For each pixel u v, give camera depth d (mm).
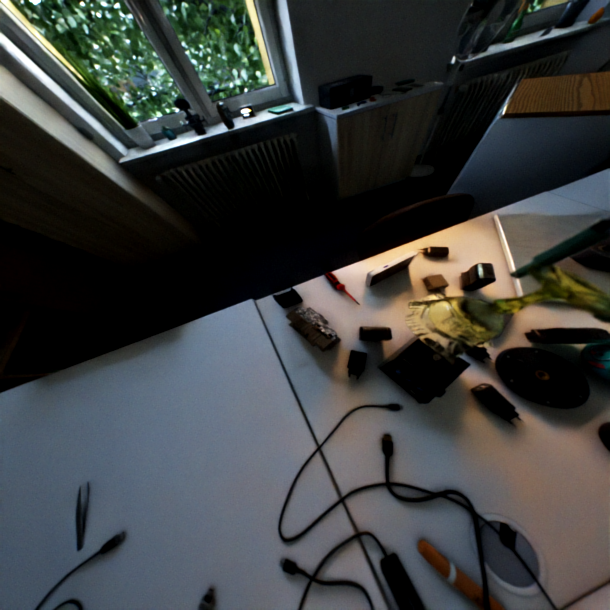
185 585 277
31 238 1419
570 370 340
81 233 1337
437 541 270
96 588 288
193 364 467
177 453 369
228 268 1636
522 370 350
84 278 1482
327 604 251
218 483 335
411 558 265
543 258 181
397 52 1292
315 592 257
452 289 485
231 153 1430
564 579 239
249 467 341
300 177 1846
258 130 1420
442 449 322
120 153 1273
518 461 301
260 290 1447
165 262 1811
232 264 1657
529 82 1086
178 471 353
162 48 1062
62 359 521
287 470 332
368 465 324
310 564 271
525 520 269
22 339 1250
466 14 1051
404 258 468
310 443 348
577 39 1611
